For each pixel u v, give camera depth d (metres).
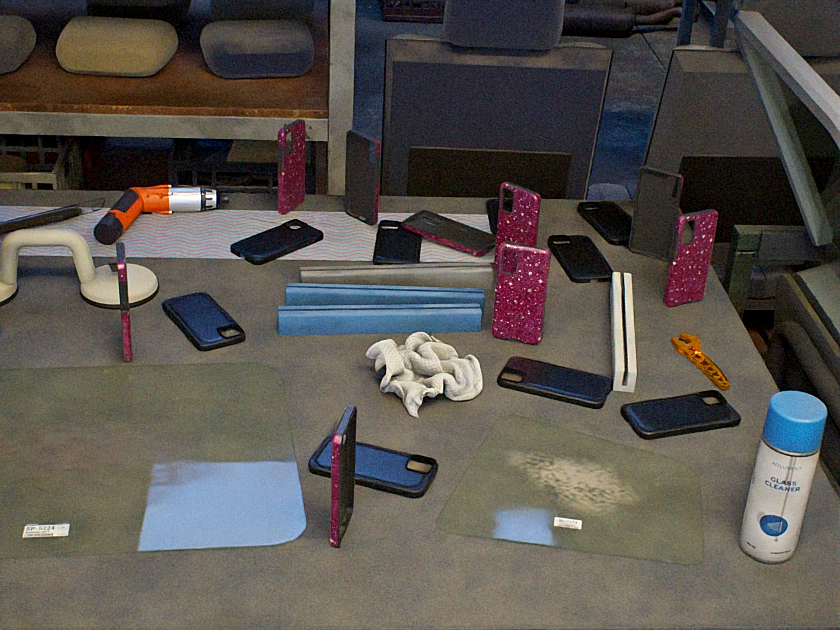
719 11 4.529
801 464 1.452
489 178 2.977
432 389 1.752
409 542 1.527
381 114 5.088
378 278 2.037
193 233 2.195
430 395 1.758
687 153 2.951
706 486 1.649
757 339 3.465
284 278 2.074
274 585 1.452
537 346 1.928
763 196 3.054
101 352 1.857
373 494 1.603
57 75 2.825
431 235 2.191
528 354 1.907
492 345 1.925
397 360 1.785
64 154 2.934
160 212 2.246
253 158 3.150
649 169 2.130
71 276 2.047
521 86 2.803
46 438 1.664
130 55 2.782
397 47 2.776
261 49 2.815
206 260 2.115
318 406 1.764
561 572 1.494
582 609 1.442
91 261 1.980
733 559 1.528
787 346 2.326
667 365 1.899
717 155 2.957
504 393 1.814
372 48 5.778
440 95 2.822
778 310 2.472
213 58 2.812
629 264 2.173
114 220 2.136
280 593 1.441
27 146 3.111
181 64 2.923
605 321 2.003
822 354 2.240
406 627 1.404
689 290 2.048
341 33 2.629
